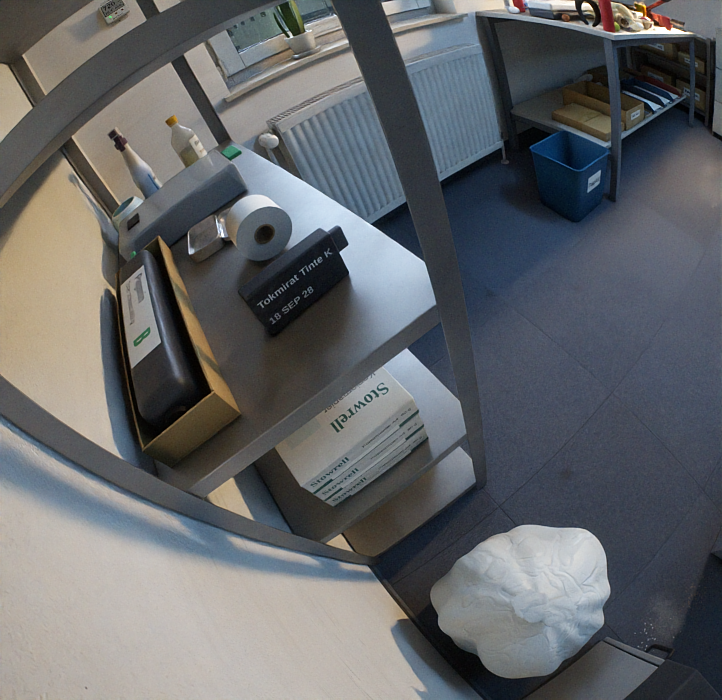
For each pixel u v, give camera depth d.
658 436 0.924
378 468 0.672
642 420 0.975
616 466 0.938
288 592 0.471
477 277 1.472
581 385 1.116
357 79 1.194
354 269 0.475
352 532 0.996
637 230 1.356
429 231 0.336
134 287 0.493
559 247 1.434
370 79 0.215
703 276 1.123
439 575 0.945
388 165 1.467
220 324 0.496
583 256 1.375
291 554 0.600
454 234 1.636
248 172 0.745
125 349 0.469
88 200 0.735
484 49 1.398
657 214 1.366
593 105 1.413
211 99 1.047
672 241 1.264
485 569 0.584
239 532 0.481
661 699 0.189
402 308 0.420
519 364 1.228
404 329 0.406
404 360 0.818
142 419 0.398
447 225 0.343
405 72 0.223
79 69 0.111
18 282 0.303
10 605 0.092
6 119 0.339
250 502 0.624
